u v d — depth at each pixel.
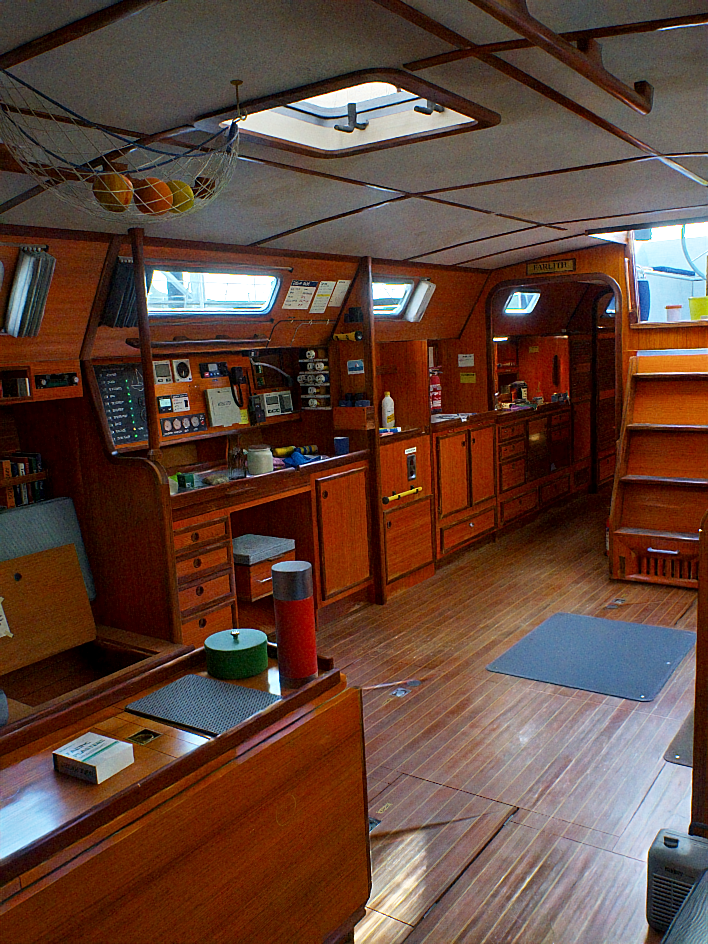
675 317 4.895
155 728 1.566
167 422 3.844
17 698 3.140
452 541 5.176
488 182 2.841
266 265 3.696
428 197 3.103
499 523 5.760
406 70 1.624
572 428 6.784
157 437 3.060
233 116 1.846
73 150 2.046
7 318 2.786
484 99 1.850
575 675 3.447
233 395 4.157
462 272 5.153
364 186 2.823
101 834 1.240
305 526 4.080
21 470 3.345
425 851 2.312
